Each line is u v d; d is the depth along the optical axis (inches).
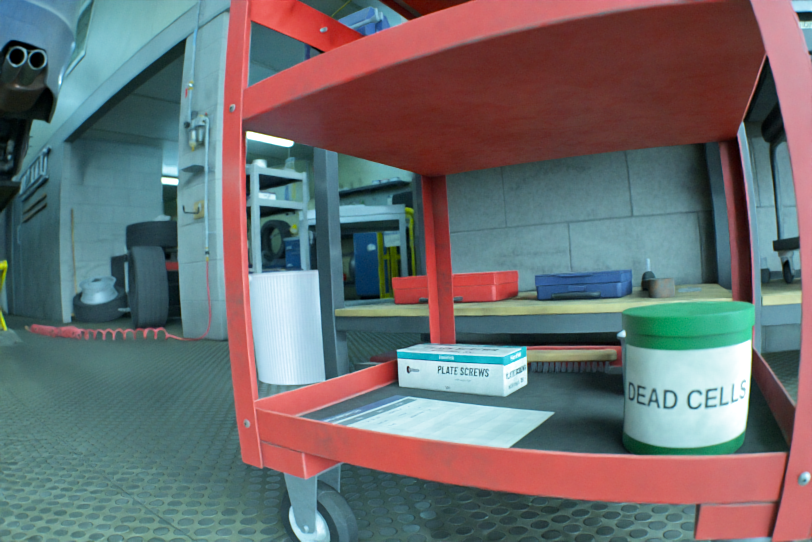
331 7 119.19
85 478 24.99
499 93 16.51
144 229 156.15
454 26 12.59
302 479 18.00
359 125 19.69
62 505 20.57
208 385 56.23
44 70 61.29
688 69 13.13
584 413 17.92
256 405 18.74
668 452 11.66
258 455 17.45
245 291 18.87
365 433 14.65
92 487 23.83
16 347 88.62
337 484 18.92
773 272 41.35
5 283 256.16
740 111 16.59
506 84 15.62
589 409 18.35
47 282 184.21
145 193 221.41
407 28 13.43
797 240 29.99
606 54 12.75
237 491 25.83
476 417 18.98
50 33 55.84
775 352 46.01
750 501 8.47
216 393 51.94
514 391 22.74
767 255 46.85
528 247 64.73
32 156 209.45
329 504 17.74
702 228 51.68
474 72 14.55
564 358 25.34
